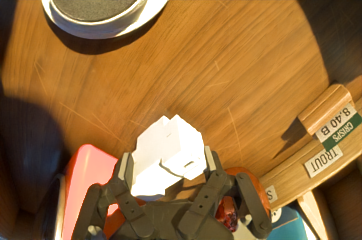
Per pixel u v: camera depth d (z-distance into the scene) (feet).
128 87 0.553
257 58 0.488
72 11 0.281
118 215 0.615
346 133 0.490
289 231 0.801
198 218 0.363
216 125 0.698
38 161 0.796
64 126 0.645
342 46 0.403
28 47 0.376
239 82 0.557
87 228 0.372
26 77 0.453
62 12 0.277
